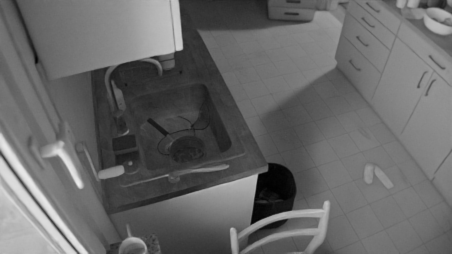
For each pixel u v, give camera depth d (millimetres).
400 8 2157
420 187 2228
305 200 2187
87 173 983
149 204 1207
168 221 1336
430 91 2037
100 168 1207
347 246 1961
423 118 2154
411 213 2093
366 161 2393
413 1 2137
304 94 2878
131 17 707
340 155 2434
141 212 1227
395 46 2254
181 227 1407
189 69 1668
